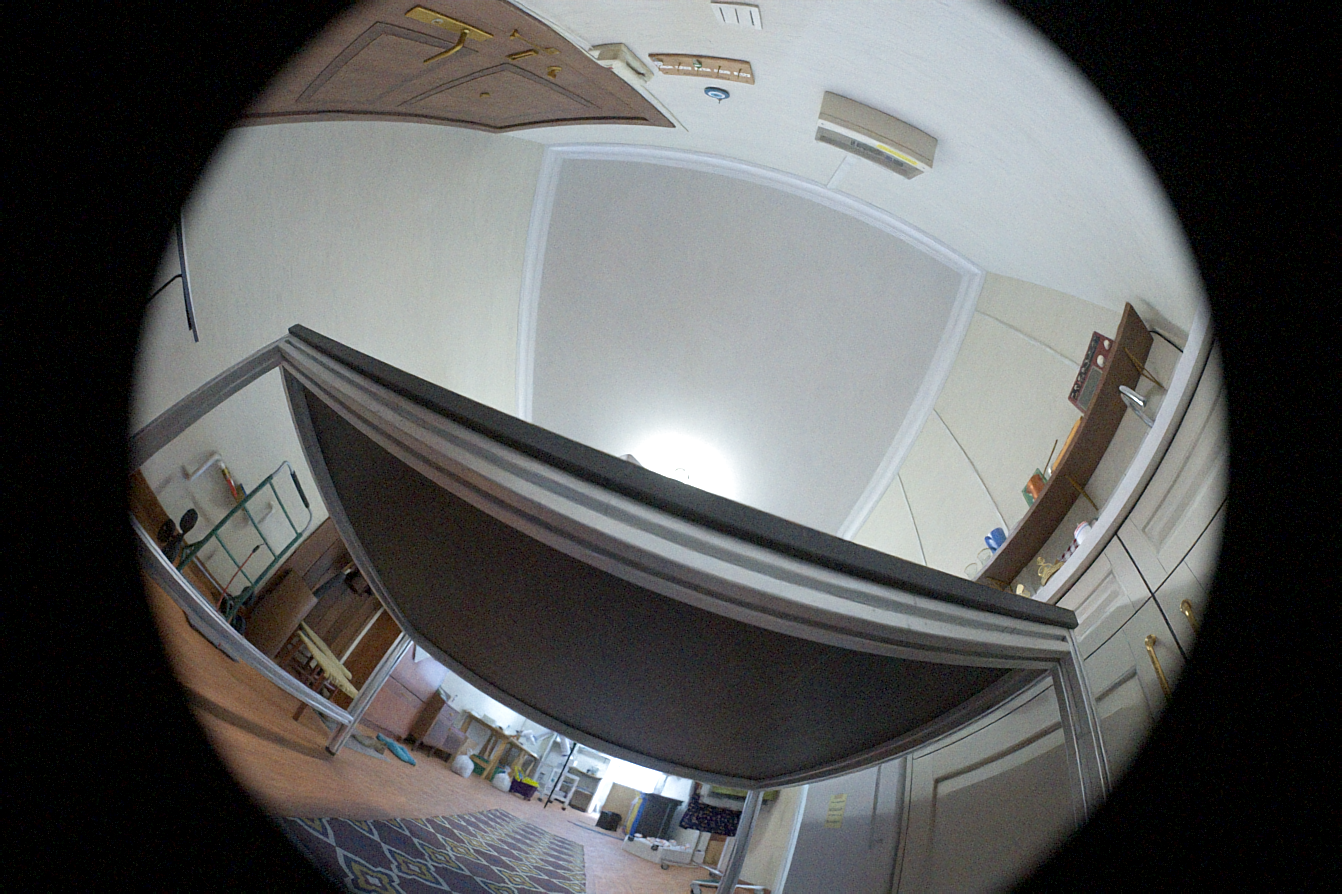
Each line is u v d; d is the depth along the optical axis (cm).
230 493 53.0
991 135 28.6
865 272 176.2
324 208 61.8
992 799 19.9
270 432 73.9
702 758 78.3
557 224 208.6
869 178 105.0
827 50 30.5
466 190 135.1
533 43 35.8
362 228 87.2
